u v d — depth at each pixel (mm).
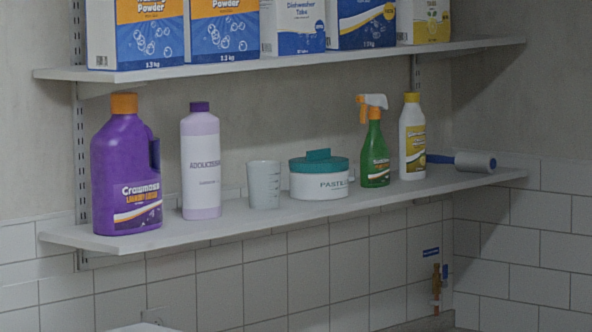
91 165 3282
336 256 3954
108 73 3145
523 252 4055
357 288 4011
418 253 4154
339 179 3627
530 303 4047
